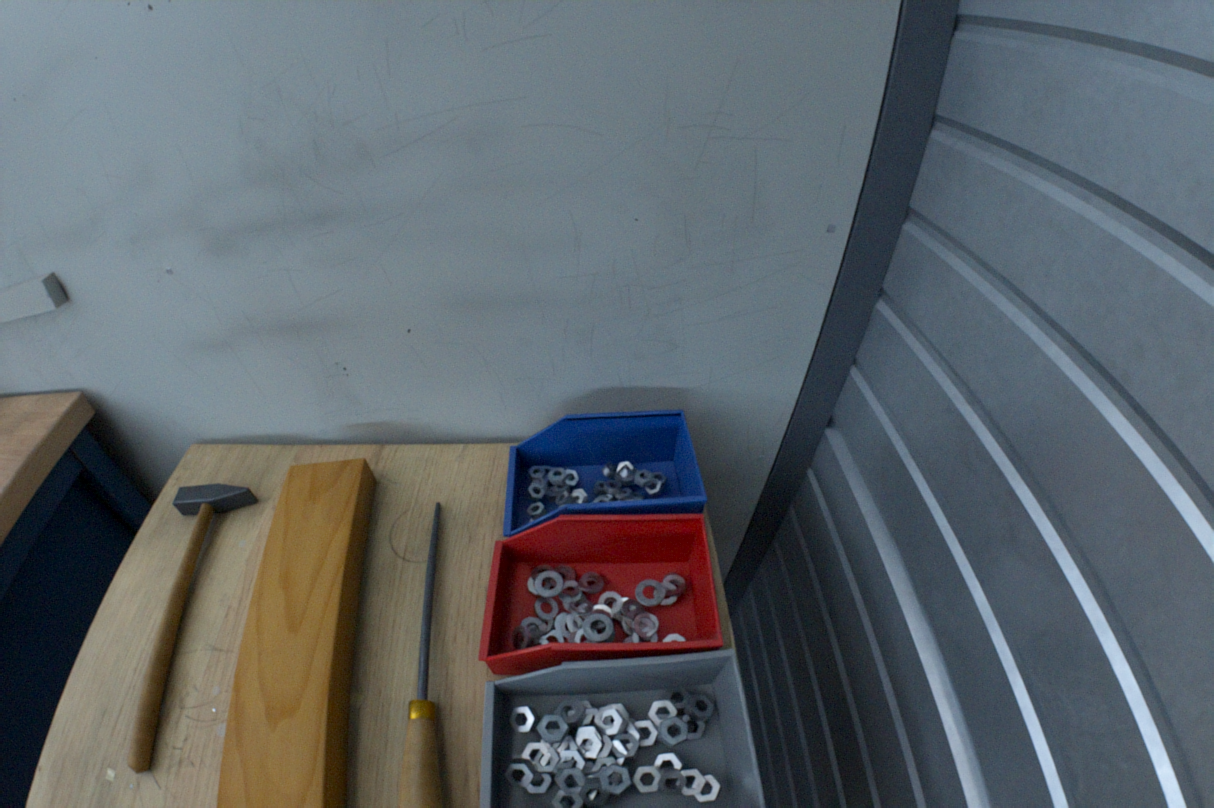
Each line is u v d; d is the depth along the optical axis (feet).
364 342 1.428
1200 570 0.407
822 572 1.813
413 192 1.122
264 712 0.850
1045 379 0.773
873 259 1.314
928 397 1.182
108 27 0.634
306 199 1.092
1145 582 0.509
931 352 1.179
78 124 0.774
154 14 0.660
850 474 1.651
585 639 1.179
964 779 0.857
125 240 1.055
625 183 1.153
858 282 1.370
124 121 0.820
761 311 1.438
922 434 1.211
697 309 1.425
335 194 1.096
